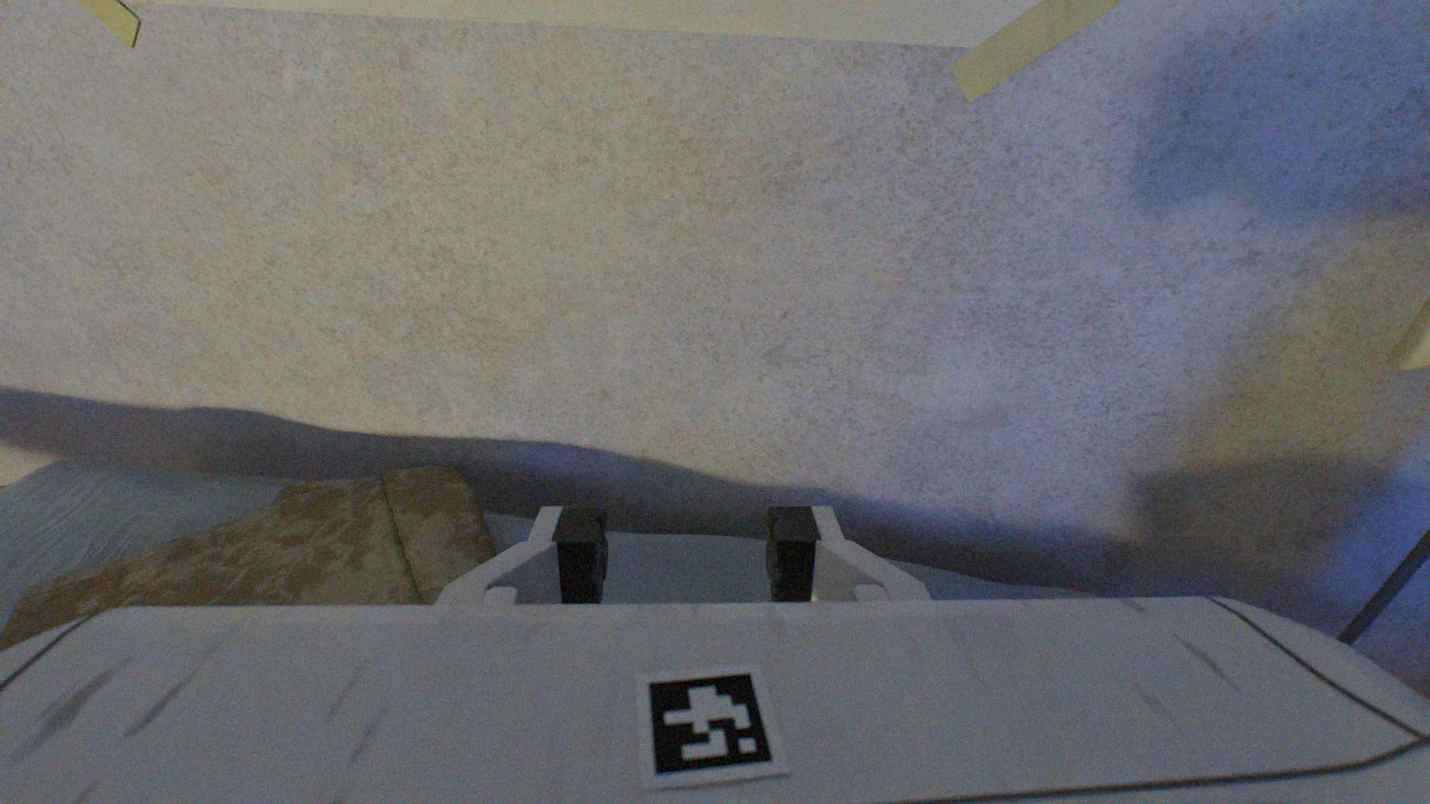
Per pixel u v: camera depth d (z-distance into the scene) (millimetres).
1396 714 82
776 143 322
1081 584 429
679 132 329
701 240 357
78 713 82
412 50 334
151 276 454
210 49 356
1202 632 99
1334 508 363
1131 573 416
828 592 137
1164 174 294
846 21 288
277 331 457
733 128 322
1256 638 98
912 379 375
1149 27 267
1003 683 89
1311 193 286
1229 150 284
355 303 429
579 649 94
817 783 75
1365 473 349
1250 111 275
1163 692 88
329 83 353
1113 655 94
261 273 432
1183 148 287
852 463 415
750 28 297
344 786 73
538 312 403
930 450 398
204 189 406
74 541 388
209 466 557
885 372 376
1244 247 303
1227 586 406
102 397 537
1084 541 410
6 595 355
